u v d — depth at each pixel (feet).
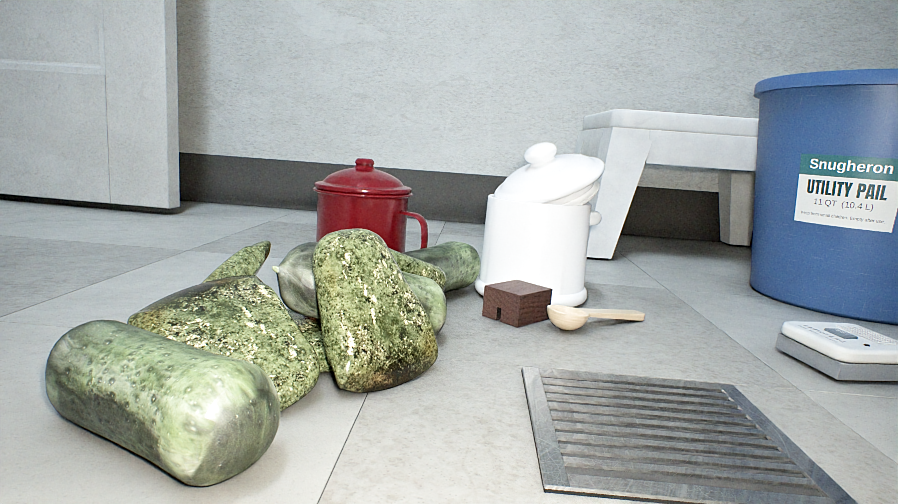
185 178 4.005
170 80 3.224
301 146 3.933
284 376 1.077
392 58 3.796
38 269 1.970
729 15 3.646
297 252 1.278
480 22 3.727
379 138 3.897
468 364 1.395
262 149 3.950
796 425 1.192
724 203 3.704
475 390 1.249
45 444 0.927
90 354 0.925
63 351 0.950
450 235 3.353
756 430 1.126
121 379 0.870
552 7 3.689
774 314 2.081
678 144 2.861
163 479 0.858
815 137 2.068
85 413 0.902
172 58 3.224
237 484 0.859
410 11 3.736
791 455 1.038
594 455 1.001
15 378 1.150
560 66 3.753
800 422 1.207
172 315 1.119
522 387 1.283
